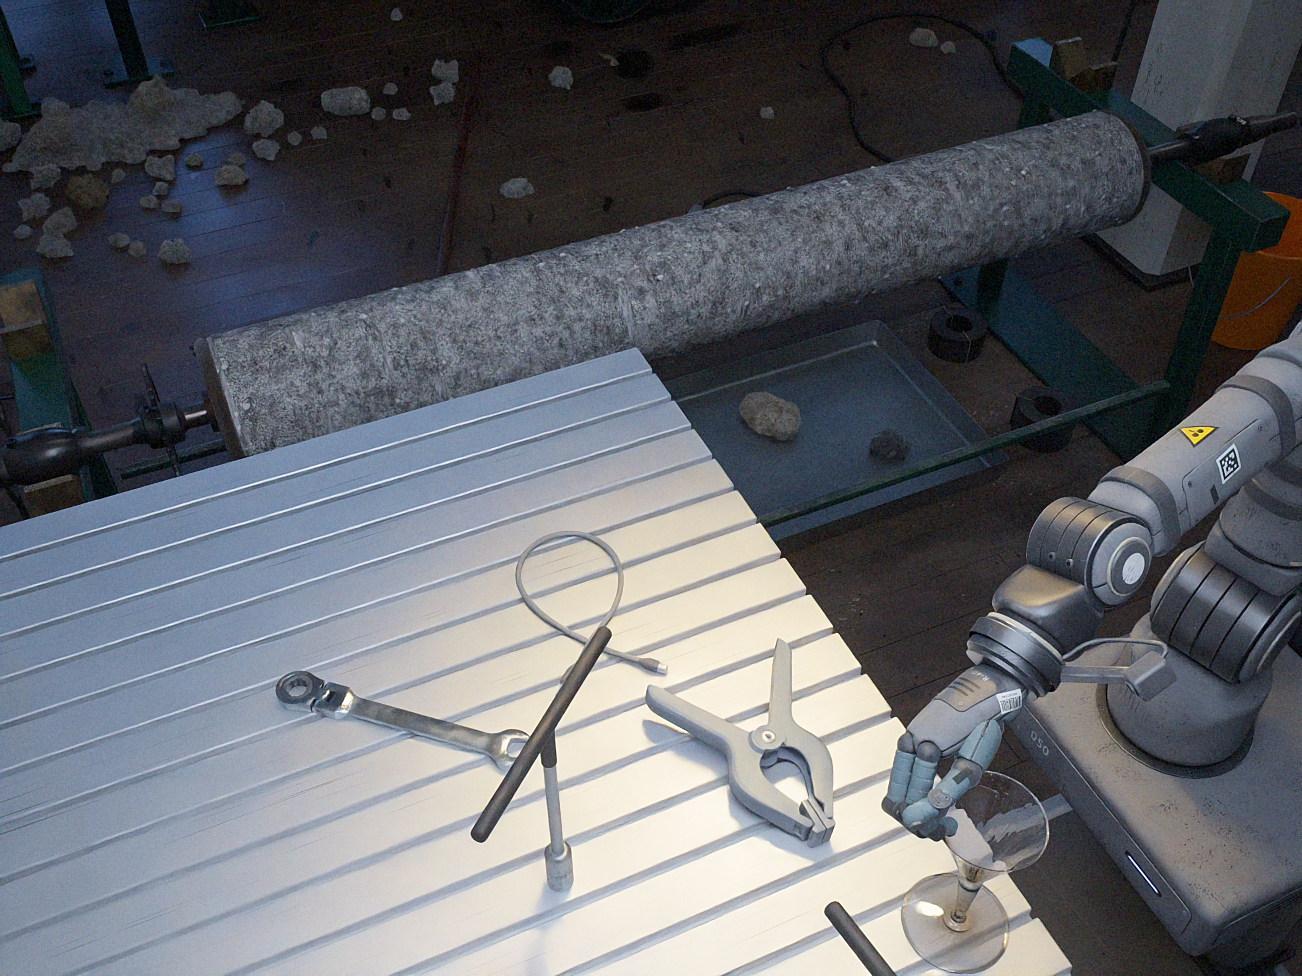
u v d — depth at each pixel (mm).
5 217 3266
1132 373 2842
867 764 1242
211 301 3020
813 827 1160
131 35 3707
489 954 1107
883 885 1153
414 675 1315
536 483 1512
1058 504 864
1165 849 1162
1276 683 1291
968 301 3003
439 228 3235
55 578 1407
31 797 1214
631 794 1218
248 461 1537
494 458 1542
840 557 2455
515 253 3159
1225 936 1152
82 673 1316
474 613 1375
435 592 1394
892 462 2634
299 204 3310
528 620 1367
